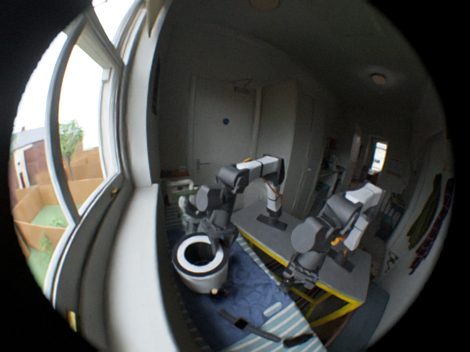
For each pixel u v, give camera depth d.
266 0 0.382
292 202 1.646
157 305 0.144
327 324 0.402
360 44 0.461
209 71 1.156
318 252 0.218
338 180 2.414
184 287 0.333
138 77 0.407
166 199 1.358
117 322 0.064
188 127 1.286
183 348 0.118
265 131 1.582
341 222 0.195
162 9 0.245
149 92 0.512
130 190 0.535
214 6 0.537
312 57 1.225
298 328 0.177
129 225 0.339
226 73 1.241
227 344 0.149
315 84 1.919
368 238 1.361
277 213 0.683
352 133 2.225
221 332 0.191
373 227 1.584
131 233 0.311
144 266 0.224
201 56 1.044
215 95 1.296
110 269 0.175
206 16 0.691
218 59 1.132
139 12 0.182
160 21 0.294
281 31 0.859
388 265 0.667
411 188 0.815
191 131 1.322
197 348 0.197
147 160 0.574
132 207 0.432
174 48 0.882
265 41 1.141
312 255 0.221
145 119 0.504
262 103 1.548
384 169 2.018
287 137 1.283
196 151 1.436
